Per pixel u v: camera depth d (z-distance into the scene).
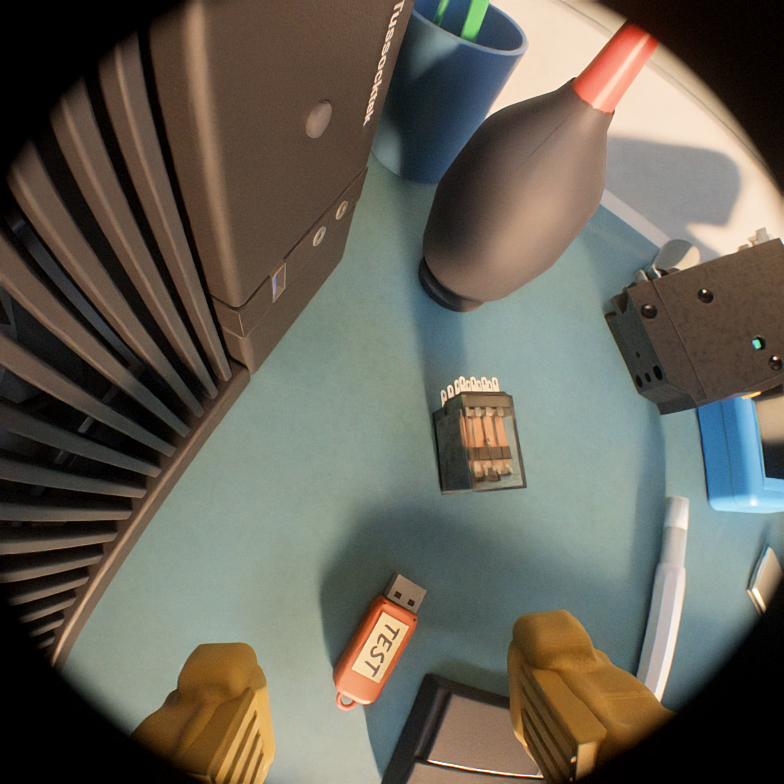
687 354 0.159
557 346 0.189
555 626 0.079
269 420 0.142
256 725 0.072
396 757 0.112
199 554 0.122
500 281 0.141
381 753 0.115
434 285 0.174
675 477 0.185
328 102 0.072
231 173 0.058
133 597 0.112
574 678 0.067
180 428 0.110
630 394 0.193
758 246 0.158
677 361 0.159
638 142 0.213
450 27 0.162
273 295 0.112
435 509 0.148
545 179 0.106
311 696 0.117
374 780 0.111
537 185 0.107
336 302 0.164
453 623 0.136
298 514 0.134
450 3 0.151
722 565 0.177
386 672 0.118
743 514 0.192
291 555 0.129
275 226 0.086
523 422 0.170
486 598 0.142
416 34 0.132
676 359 0.160
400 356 0.164
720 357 0.154
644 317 0.166
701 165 0.204
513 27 0.148
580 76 0.092
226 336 0.116
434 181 0.200
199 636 0.114
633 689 0.061
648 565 0.165
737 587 0.176
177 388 0.093
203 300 0.081
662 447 0.188
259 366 0.143
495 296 0.156
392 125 0.173
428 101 0.154
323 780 0.108
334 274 0.168
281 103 0.058
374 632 0.121
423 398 0.161
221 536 0.125
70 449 0.062
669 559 0.158
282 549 0.129
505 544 0.150
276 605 0.123
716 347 0.155
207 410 0.124
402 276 0.178
